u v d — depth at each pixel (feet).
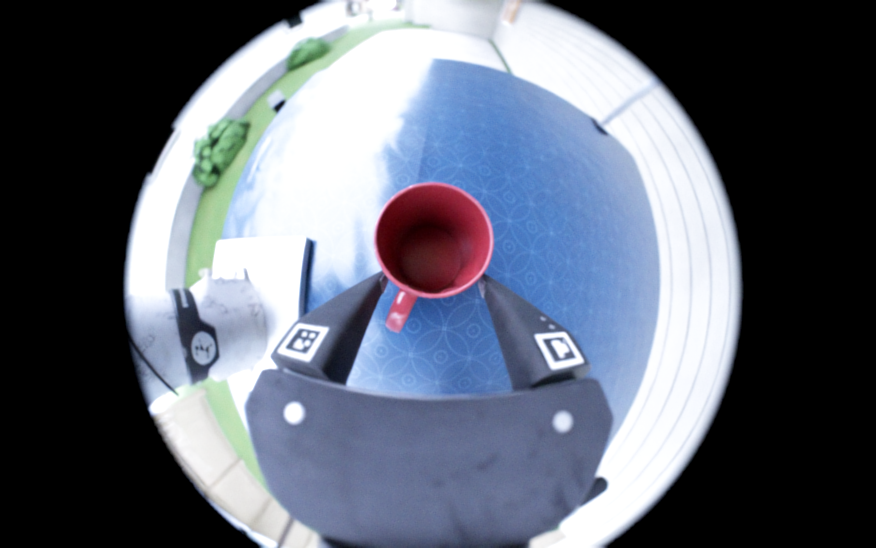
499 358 0.709
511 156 0.699
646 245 0.816
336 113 0.623
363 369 0.670
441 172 0.677
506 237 0.701
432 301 0.685
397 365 0.680
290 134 0.601
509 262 0.704
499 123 0.692
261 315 0.566
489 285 0.379
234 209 0.584
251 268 0.571
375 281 0.375
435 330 0.687
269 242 0.578
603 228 0.751
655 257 0.842
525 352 0.203
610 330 0.769
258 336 0.533
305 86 0.566
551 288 0.721
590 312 0.747
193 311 0.206
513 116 0.699
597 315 0.753
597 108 1.209
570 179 0.728
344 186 0.648
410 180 0.669
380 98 0.639
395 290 0.674
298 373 0.173
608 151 0.776
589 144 0.751
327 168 0.638
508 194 0.699
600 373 0.773
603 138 0.776
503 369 0.712
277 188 0.616
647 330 0.837
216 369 0.285
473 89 0.677
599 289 0.751
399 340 0.679
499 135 0.693
